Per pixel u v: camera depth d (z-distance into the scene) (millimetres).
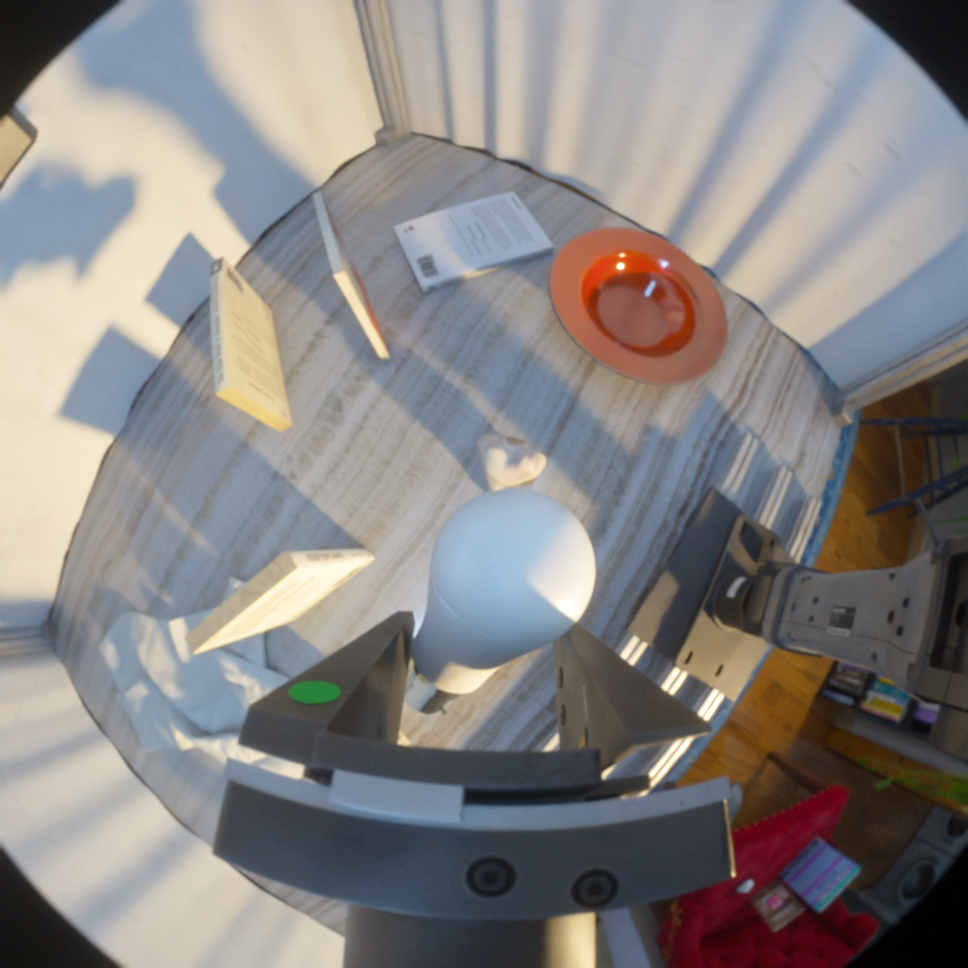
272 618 322
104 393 395
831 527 1119
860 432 1173
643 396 443
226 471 438
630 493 426
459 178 504
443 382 449
